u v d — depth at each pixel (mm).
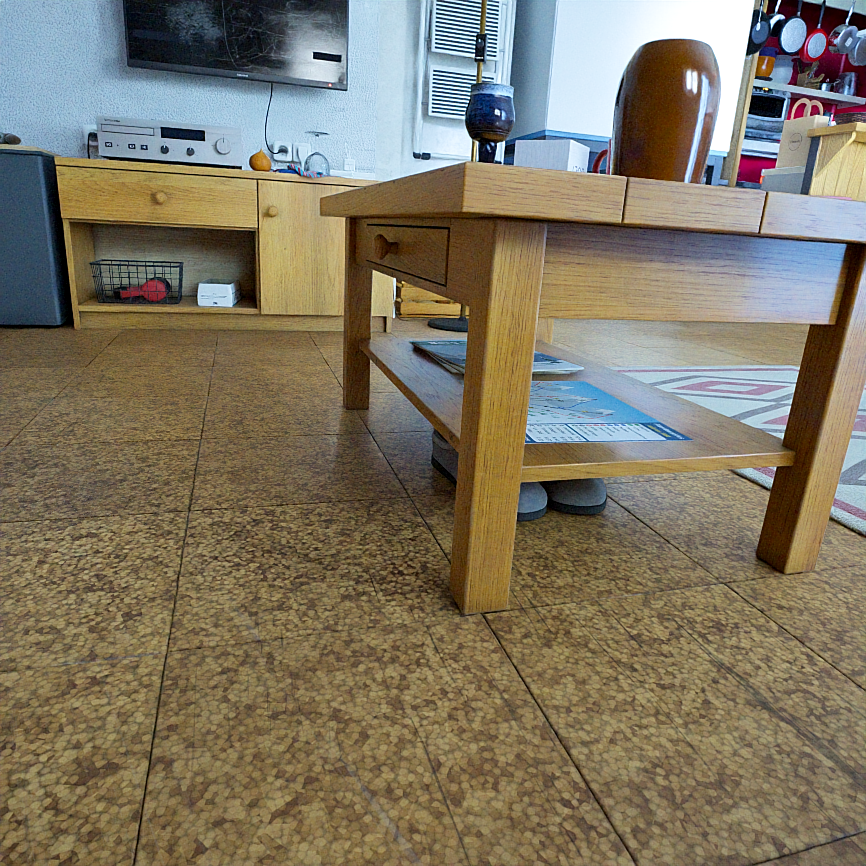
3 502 828
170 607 629
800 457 732
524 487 861
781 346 2607
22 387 1361
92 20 2105
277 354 1848
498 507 615
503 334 560
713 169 3082
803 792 455
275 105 2340
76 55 2122
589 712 523
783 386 1805
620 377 1081
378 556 753
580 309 589
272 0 2118
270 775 445
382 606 654
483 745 483
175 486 910
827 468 726
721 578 747
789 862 401
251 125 2338
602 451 697
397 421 1279
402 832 409
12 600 623
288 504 875
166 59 2086
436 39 2630
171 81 2224
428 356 1160
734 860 401
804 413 725
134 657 555
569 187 489
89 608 619
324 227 2146
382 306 2286
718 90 548
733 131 5068
